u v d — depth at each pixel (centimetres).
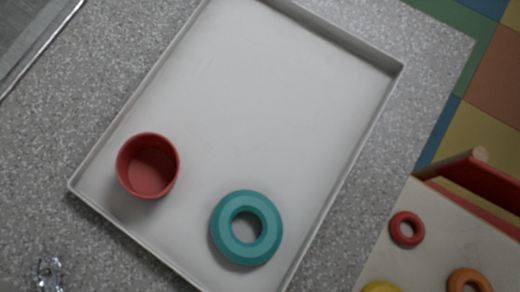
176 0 57.2
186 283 45.6
